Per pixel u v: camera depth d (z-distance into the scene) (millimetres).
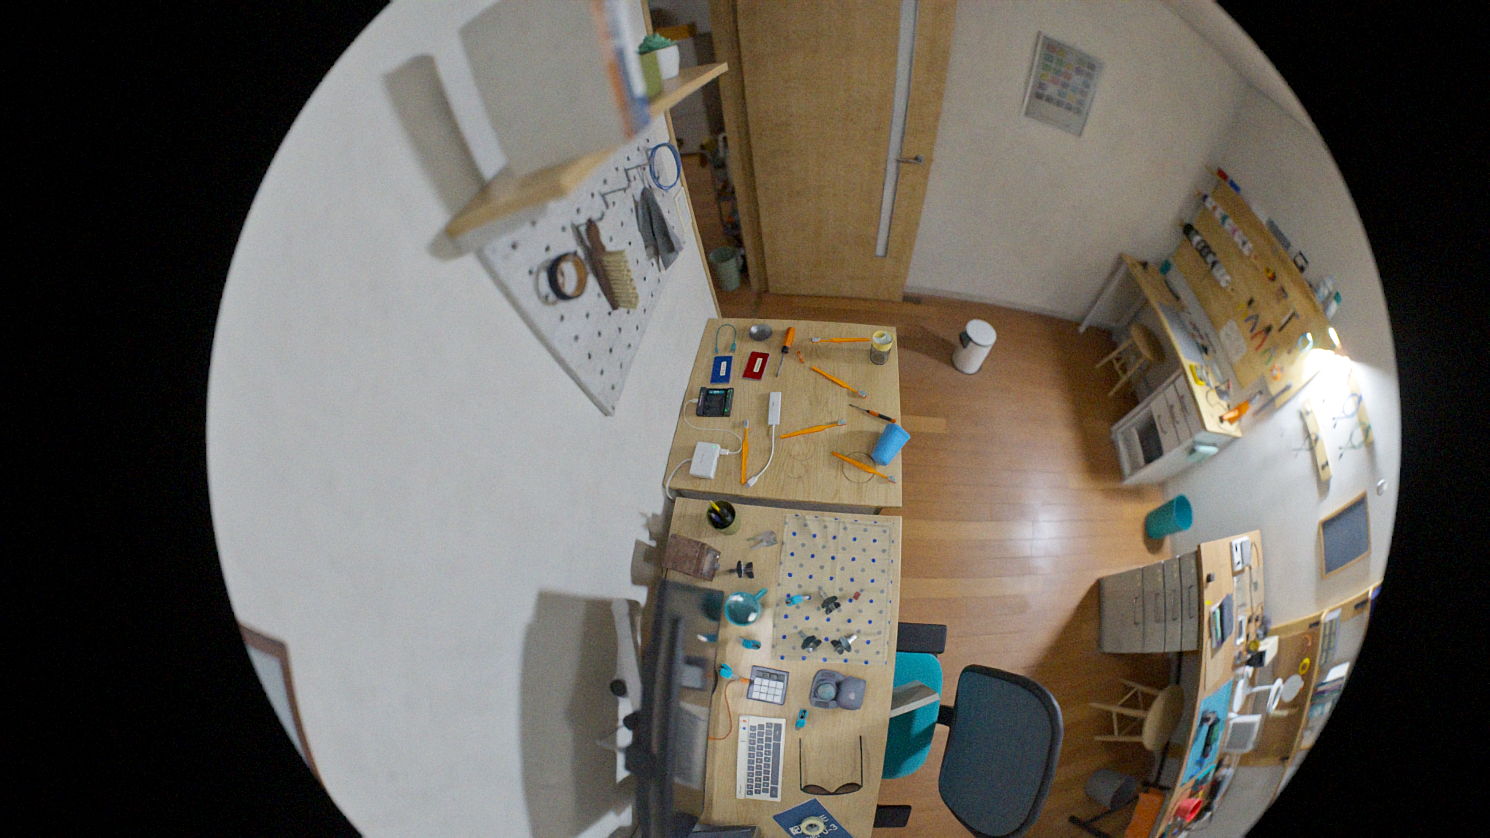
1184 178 917
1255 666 416
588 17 115
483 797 188
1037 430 1818
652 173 614
